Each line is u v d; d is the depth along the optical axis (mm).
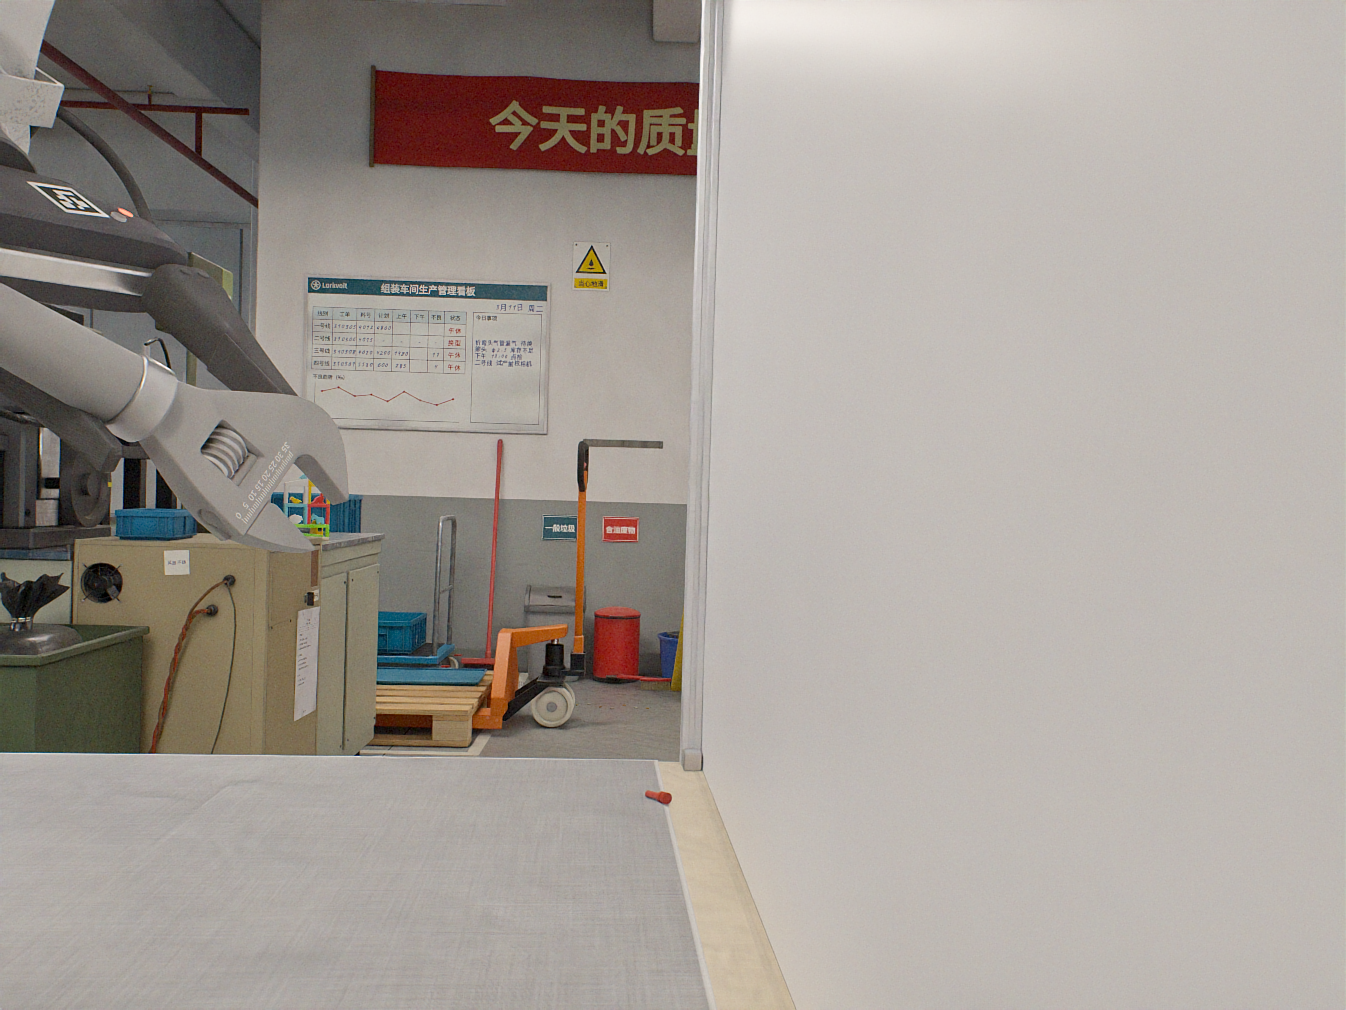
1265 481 207
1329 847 187
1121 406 263
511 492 6511
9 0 449
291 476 6482
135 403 349
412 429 6483
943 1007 379
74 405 346
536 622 6232
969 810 358
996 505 342
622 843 914
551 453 6512
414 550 6505
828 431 588
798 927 632
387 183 6463
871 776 481
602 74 6478
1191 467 232
